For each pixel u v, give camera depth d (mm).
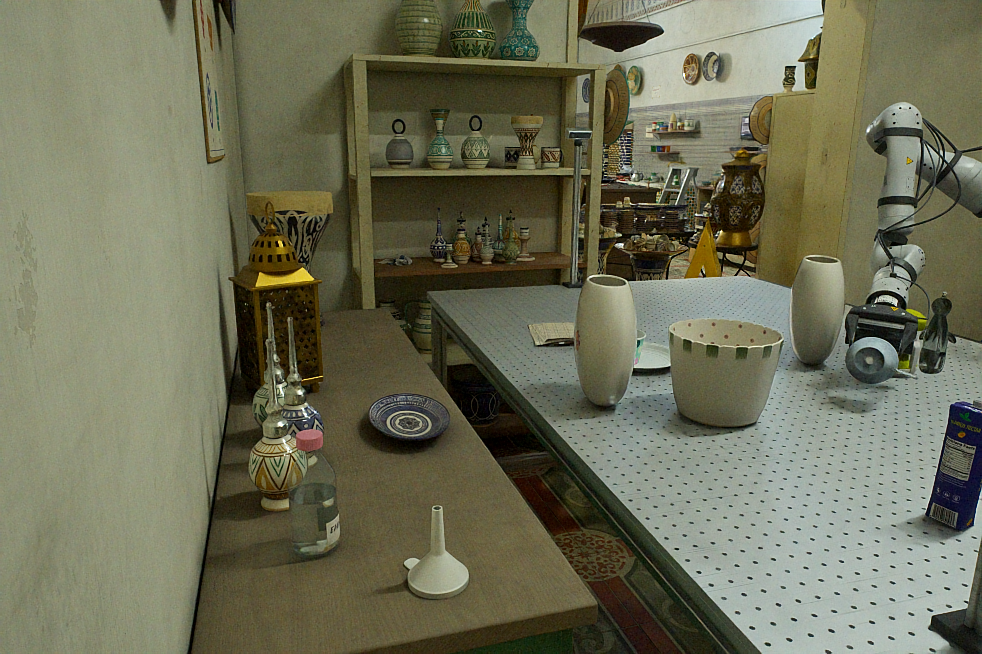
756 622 734
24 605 297
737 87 8257
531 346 1740
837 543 882
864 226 3828
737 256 7928
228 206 1805
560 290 2417
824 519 938
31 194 342
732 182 4107
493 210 3187
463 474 1064
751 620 737
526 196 3218
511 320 1998
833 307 1506
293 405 1059
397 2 2857
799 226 4127
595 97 2845
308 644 700
